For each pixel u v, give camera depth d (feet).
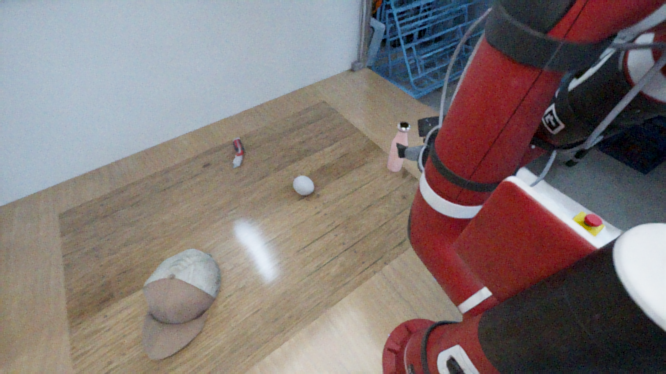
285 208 2.983
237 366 2.088
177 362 2.109
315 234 2.782
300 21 3.704
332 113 4.014
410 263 2.583
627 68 0.946
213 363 2.102
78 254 2.676
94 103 2.944
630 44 0.817
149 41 2.875
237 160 3.383
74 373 2.073
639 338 0.515
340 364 2.091
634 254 0.527
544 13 0.616
